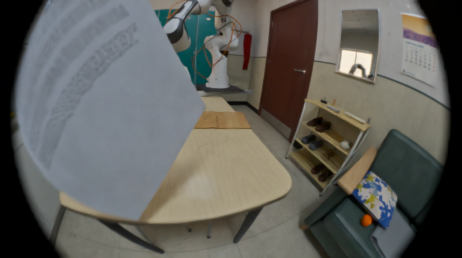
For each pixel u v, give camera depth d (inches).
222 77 34.11
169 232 21.52
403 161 9.82
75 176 2.01
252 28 90.52
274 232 23.87
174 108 5.71
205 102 26.95
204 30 64.80
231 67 100.96
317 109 46.94
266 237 22.71
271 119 83.27
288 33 57.52
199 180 9.14
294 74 59.71
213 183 9.04
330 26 33.29
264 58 84.55
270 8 66.53
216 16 24.10
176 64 5.21
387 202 8.16
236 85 44.00
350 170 16.49
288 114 67.00
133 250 13.37
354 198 15.48
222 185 8.95
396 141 12.88
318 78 45.81
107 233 13.66
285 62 64.89
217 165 10.93
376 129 22.99
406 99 12.04
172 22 15.07
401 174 9.41
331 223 13.71
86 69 2.02
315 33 41.09
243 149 13.41
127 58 3.16
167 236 20.33
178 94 5.77
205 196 7.86
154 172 5.13
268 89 84.25
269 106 84.37
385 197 9.28
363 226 8.97
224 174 10.02
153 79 4.36
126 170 3.85
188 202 7.19
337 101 38.16
